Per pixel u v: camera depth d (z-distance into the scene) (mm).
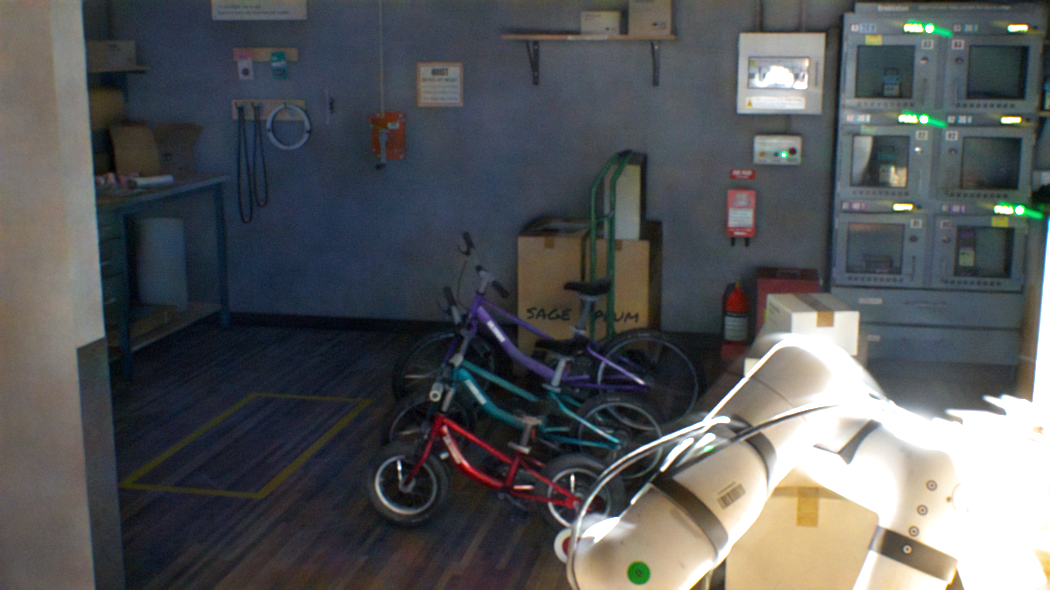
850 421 1043
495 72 6587
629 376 5022
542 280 6025
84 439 2629
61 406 2620
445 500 4159
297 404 5622
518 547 4035
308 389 5864
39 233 2548
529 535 4133
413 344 5111
